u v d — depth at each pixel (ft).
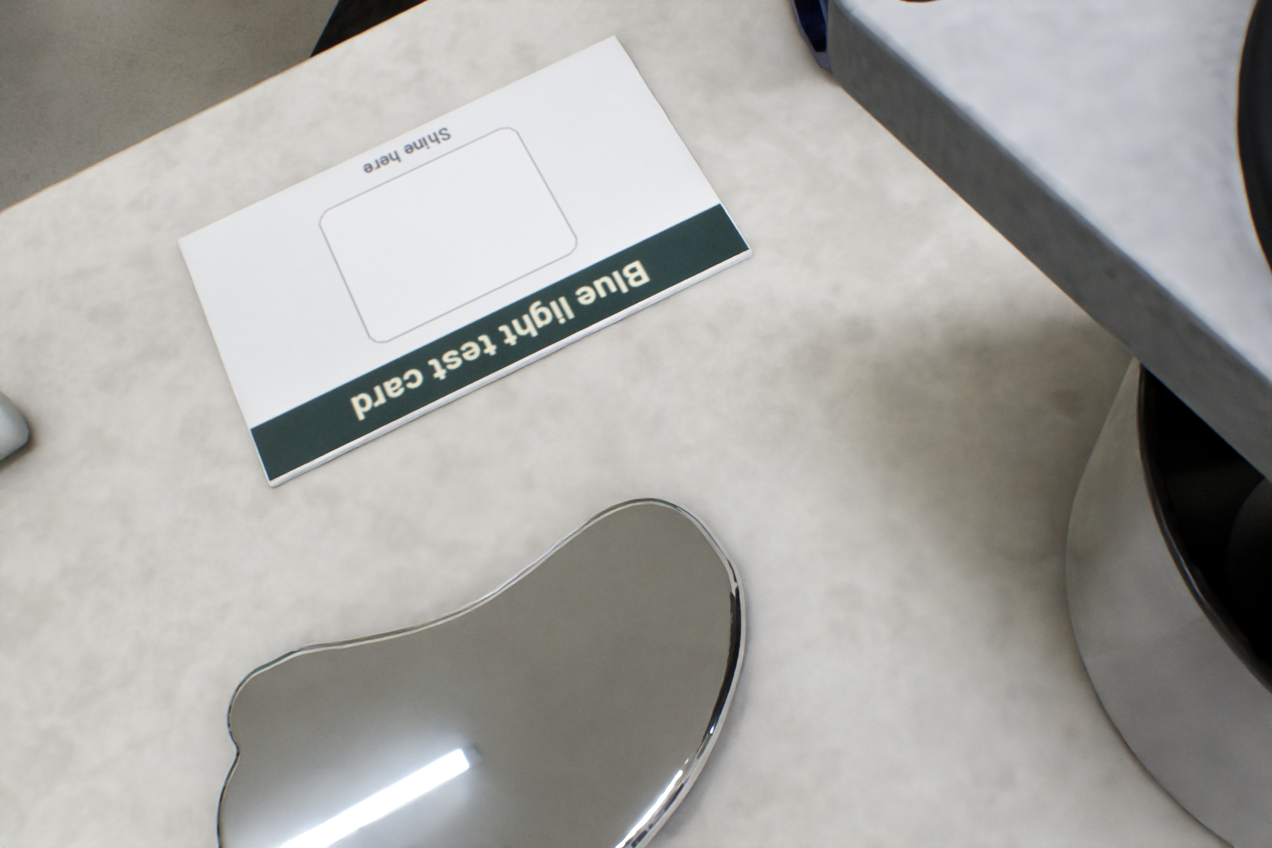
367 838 0.612
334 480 0.715
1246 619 0.596
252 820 0.623
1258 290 0.318
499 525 0.690
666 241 0.742
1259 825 0.523
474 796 0.613
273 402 0.734
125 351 0.770
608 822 0.600
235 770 0.634
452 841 0.606
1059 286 0.364
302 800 0.624
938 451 0.673
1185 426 0.647
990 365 0.689
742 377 0.707
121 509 0.726
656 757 0.609
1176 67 0.348
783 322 0.717
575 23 0.828
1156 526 0.463
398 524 0.698
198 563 0.705
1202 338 0.321
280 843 0.616
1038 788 0.598
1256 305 0.316
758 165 0.763
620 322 0.731
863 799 0.606
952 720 0.616
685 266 0.734
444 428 0.719
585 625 0.641
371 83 0.830
